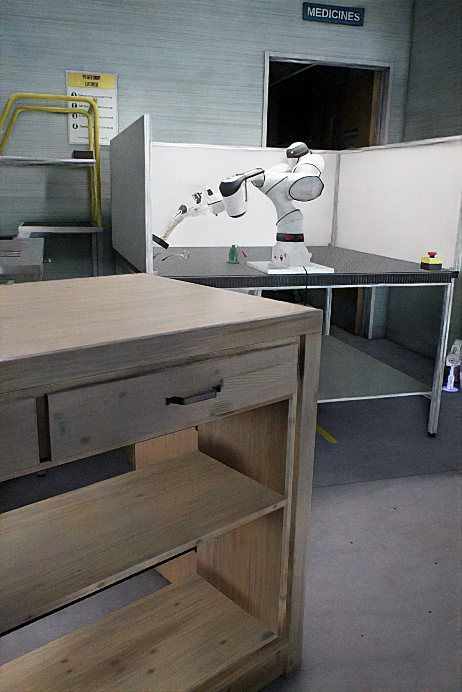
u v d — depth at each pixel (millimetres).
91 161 3428
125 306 1230
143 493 1333
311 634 1593
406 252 3109
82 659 1342
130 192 2629
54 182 3953
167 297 1346
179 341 1017
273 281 2444
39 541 1142
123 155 2797
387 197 3254
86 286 1474
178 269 2553
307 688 1417
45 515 1234
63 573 1048
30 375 854
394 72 4410
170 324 1073
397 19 4318
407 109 4475
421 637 1590
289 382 1229
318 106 5940
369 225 3453
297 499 1324
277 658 1400
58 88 3821
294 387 1242
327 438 2881
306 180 2480
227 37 4027
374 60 4346
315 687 1421
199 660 1347
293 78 6503
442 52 4045
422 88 4282
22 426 864
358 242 3586
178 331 1021
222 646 1390
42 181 3931
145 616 1483
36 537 1155
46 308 1192
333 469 2558
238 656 1361
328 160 3751
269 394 1196
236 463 1447
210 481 1396
